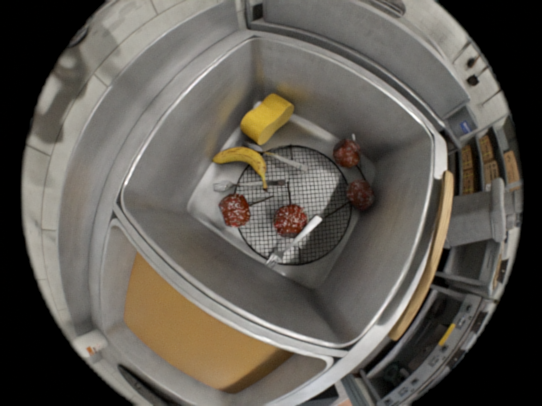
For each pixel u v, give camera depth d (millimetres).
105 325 133
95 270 155
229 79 282
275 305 208
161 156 241
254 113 377
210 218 412
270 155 417
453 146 1126
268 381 184
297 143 444
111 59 85
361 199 337
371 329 144
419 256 161
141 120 202
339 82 259
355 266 288
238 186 420
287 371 184
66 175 86
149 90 186
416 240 165
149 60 141
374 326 145
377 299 170
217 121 346
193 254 221
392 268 183
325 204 416
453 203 673
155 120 200
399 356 579
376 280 201
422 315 670
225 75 262
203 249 264
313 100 357
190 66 221
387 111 243
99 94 107
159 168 251
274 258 384
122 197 180
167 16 107
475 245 587
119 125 166
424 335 595
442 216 141
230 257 310
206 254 253
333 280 334
